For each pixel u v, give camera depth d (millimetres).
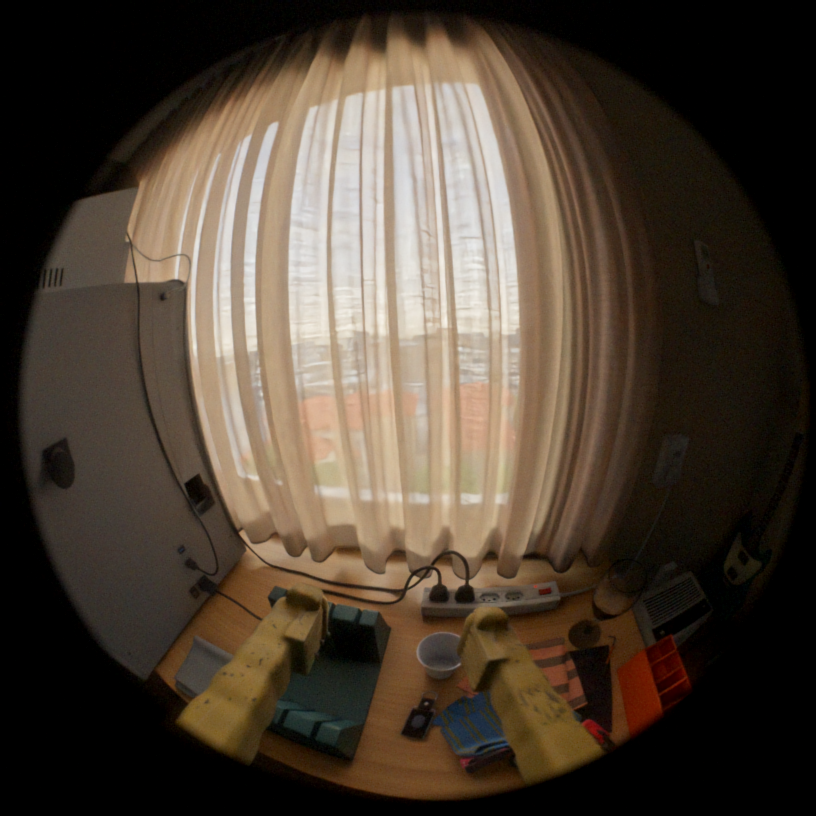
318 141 304
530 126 221
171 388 347
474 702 206
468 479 387
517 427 412
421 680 264
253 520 507
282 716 114
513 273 356
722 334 313
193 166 291
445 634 291
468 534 410
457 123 233
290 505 493
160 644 150
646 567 517
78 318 117
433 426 404
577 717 110
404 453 396
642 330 296
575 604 363
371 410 424
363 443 391
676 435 398
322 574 503
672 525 467
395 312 341
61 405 101
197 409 415
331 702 199
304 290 390
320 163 333
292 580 473
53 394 84
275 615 78
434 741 138
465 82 232
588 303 331
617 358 301
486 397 348
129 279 393
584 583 407
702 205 213
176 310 337
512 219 326
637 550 502
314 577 485
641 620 300
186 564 316
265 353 387
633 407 336
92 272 133
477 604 387
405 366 352
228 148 264
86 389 154
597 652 233
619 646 222
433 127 304
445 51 153
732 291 264
